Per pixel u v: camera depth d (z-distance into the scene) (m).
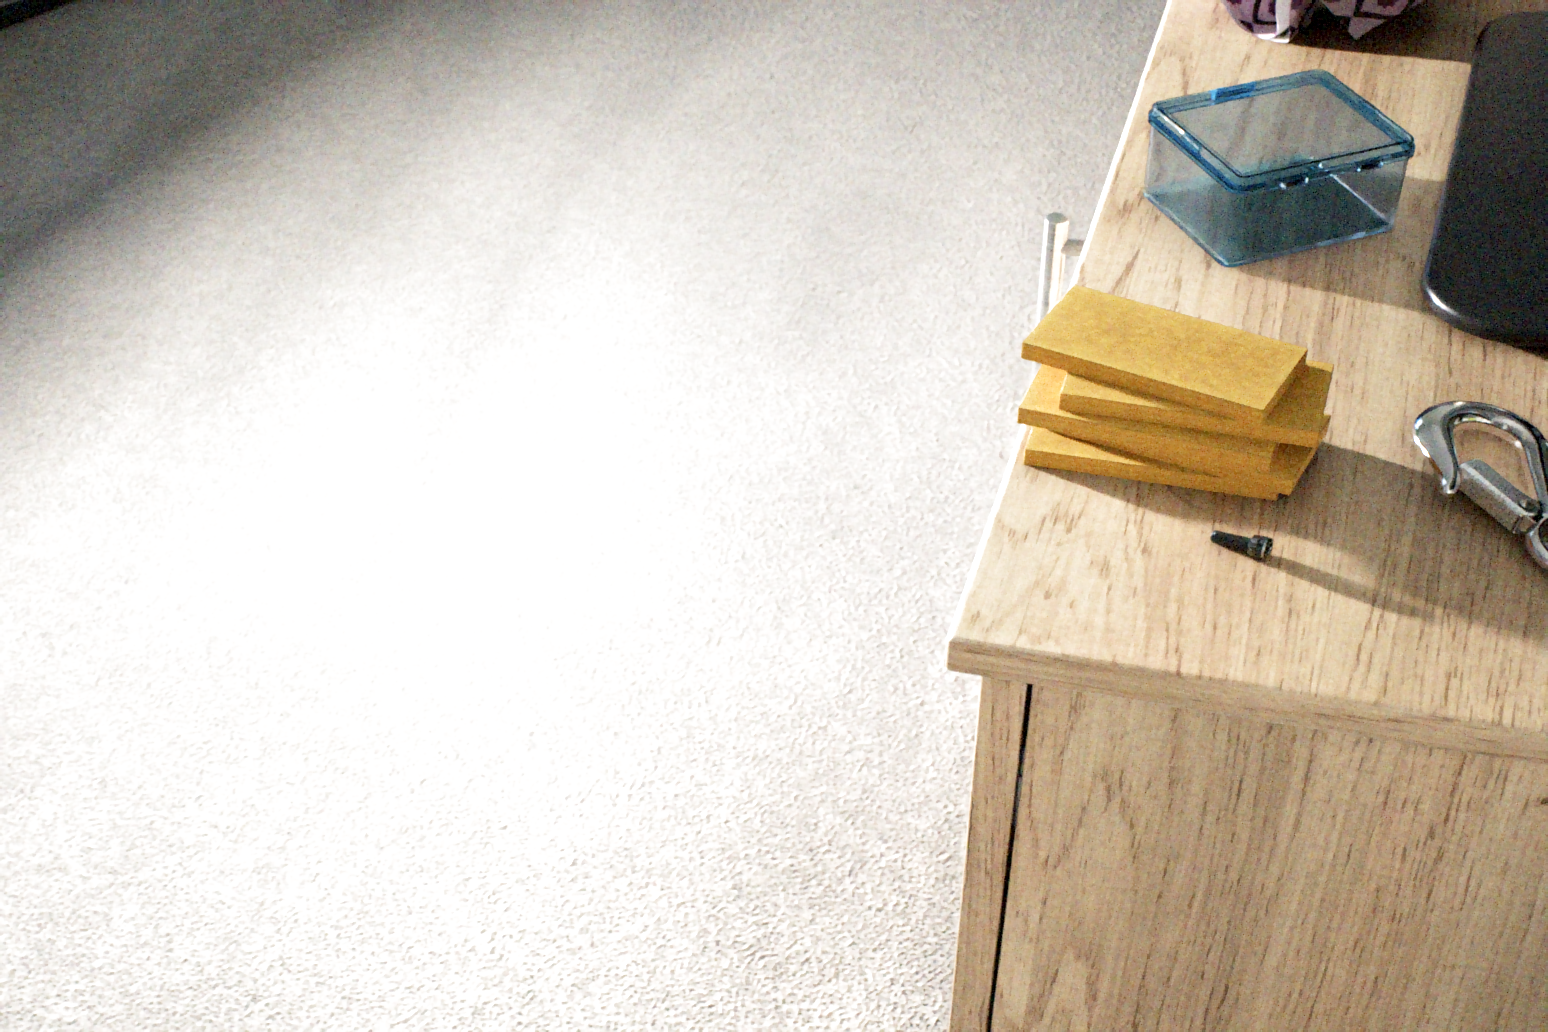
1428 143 1.124
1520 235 1.039
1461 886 0.918
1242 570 0.889
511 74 2.198
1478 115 1.120
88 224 2.016
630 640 1.604
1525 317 0.991
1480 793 0.871
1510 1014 0.980
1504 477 0.929
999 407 1.795
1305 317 1.014
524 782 1.505
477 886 1.439
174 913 1.424
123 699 1.567
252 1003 1.371
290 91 2.184
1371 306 1.020
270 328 1.891
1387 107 1.150
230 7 2.318
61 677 1.584
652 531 1.691
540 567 1.663
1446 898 0.927
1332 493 0.923
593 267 1.948
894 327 1.876
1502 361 0.988
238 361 1.857
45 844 1.468
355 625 1.620
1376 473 0.932
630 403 1.806
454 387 1.825
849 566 1.658
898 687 1.565
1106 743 0.903
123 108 2.169
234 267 1.959
